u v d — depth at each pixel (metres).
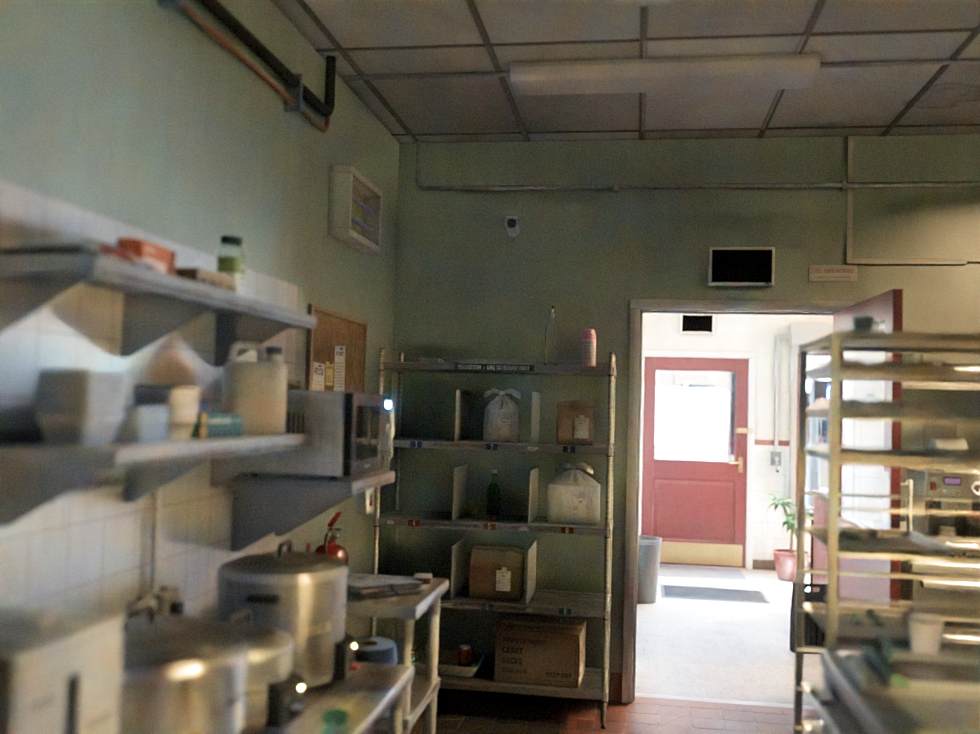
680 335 9.401
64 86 2.207
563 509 4.683
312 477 3.192
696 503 9.314
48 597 2.188
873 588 4.082
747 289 4.933
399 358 5.156
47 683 1.487
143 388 2.361
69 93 2.227
